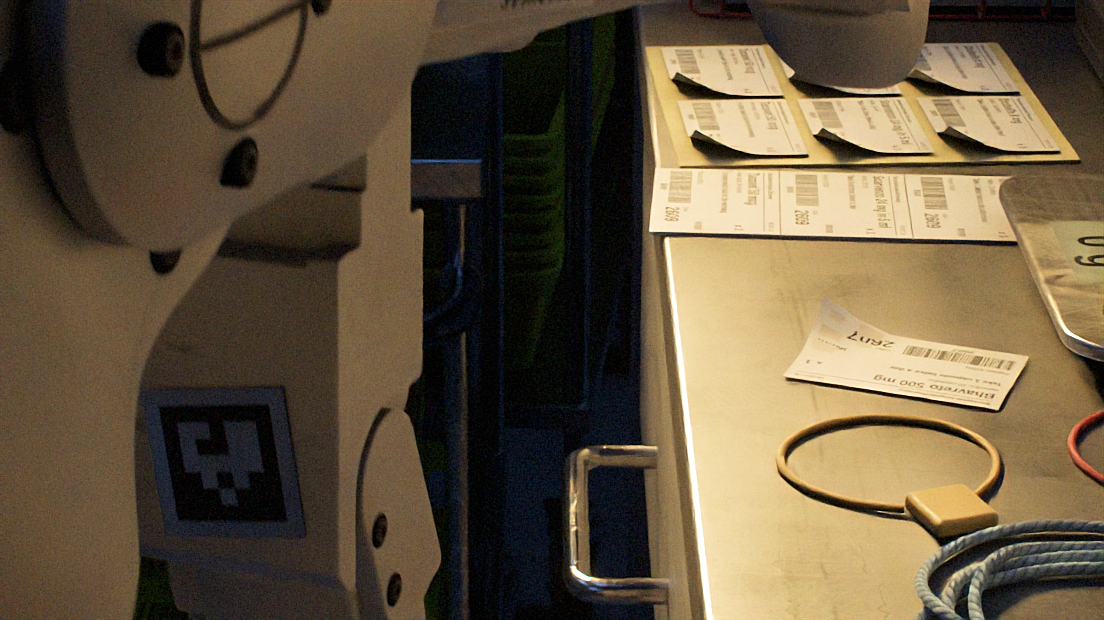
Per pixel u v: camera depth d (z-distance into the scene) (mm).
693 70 1176
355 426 274
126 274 208
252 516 276
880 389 869
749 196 1033
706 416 852
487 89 1619
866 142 1088
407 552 292
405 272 282
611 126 3943
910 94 1151
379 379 279
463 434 1567
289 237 272
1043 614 735
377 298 276
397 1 227
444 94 1608
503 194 2413
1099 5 1175
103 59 190
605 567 2683
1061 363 892
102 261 204
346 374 270
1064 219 965
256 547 277
